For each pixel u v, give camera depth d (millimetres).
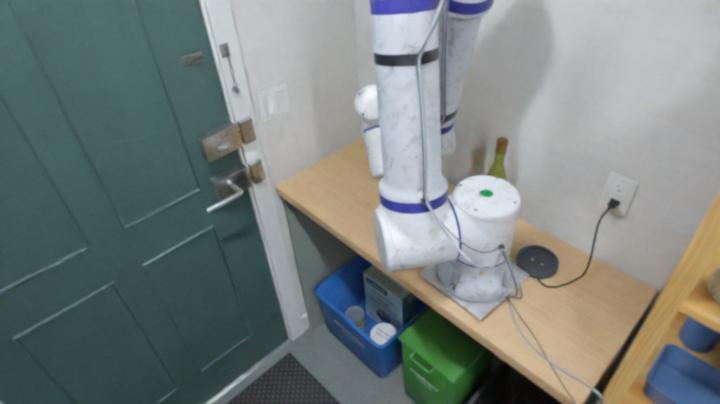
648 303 1158
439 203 999
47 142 1080
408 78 870
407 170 959
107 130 1167
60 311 1288
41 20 967
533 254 1298
